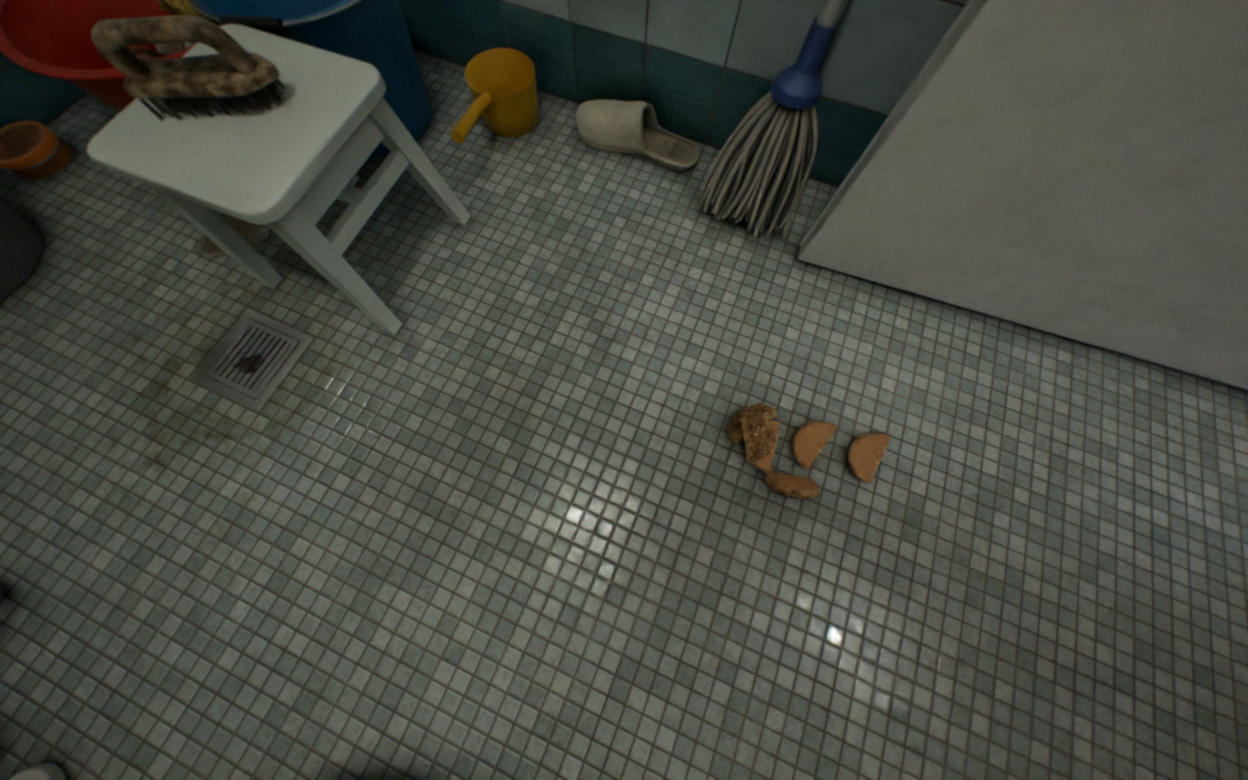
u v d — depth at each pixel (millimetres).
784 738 498
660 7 637
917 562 566
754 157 615
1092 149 426
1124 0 328
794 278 717
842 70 613
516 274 714
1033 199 492
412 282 706
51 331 668
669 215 760
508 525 576
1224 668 527
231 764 484
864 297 706
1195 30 330
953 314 697
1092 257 533
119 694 506
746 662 524
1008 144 448
